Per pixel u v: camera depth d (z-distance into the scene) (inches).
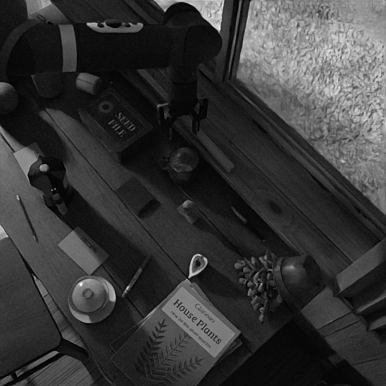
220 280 48.25
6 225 50.12
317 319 63.66
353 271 40.19
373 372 58.83
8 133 55.18
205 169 53.85
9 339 55.58
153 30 34.59
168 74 43.78
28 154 53.91
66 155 54.10
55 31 32.13
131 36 33.84
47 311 57.23
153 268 48.59
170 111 47.21
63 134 55.33
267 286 45.11
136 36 33.98
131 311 46.59
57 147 54.53
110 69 34.85
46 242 49.44
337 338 61.86
